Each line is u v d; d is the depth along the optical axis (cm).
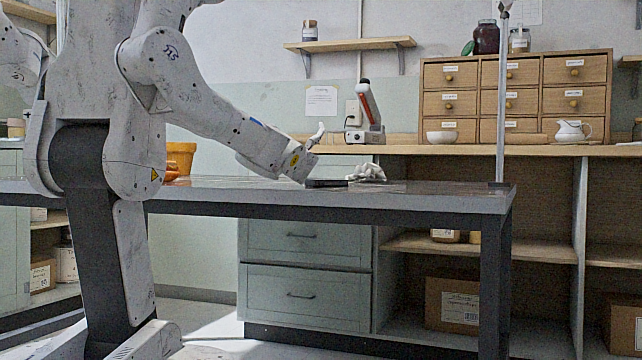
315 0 290.9
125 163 104.0
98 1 110.4
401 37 259.3
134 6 114.6
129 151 105.0
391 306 253.5
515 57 235.8
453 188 151.5
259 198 135.3
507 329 197.3
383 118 280.2
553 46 252.5
